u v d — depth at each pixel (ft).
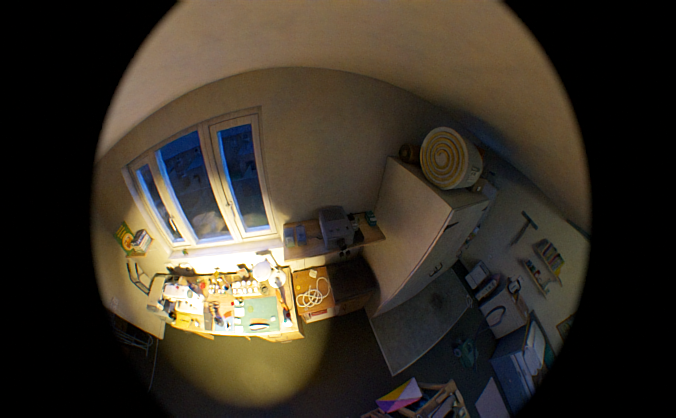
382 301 4.120
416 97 2.448
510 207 4.040
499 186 4.651
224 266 3.526
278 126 2.123
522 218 3.263
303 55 1.138
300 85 1.812
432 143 2.102
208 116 1.419
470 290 6.004
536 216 2.348
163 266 2.326
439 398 1.244
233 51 0.591
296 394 2.636
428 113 2.776
